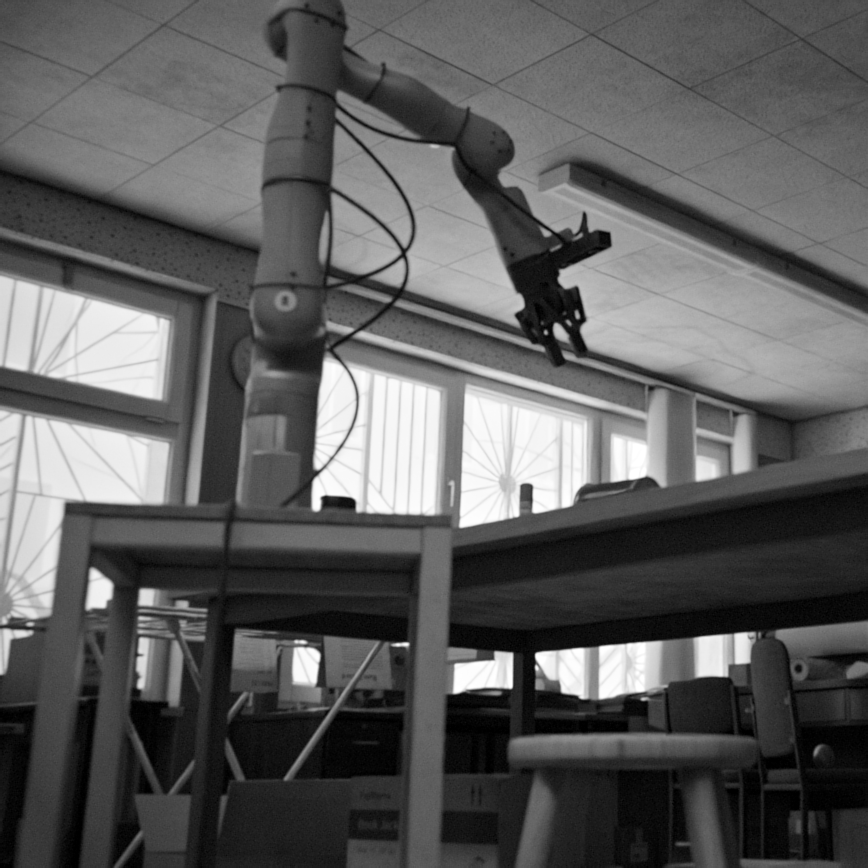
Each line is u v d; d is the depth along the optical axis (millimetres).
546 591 2427
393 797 2415
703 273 6677
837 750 5426
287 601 2342
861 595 2445
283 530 1494
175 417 6044
